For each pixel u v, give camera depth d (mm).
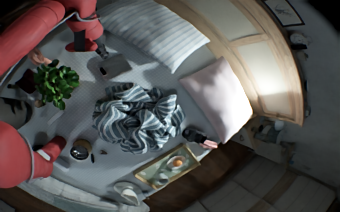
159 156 828
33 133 510
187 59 700
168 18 463
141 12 410
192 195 1977
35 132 515
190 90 682
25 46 64
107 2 502
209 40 640
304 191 802
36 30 59
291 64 383
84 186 704
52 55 437
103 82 591
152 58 634
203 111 772
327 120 438
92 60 533
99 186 742
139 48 543
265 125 1171
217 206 1664
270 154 1477
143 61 624
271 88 681
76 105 576
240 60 693
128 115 605
